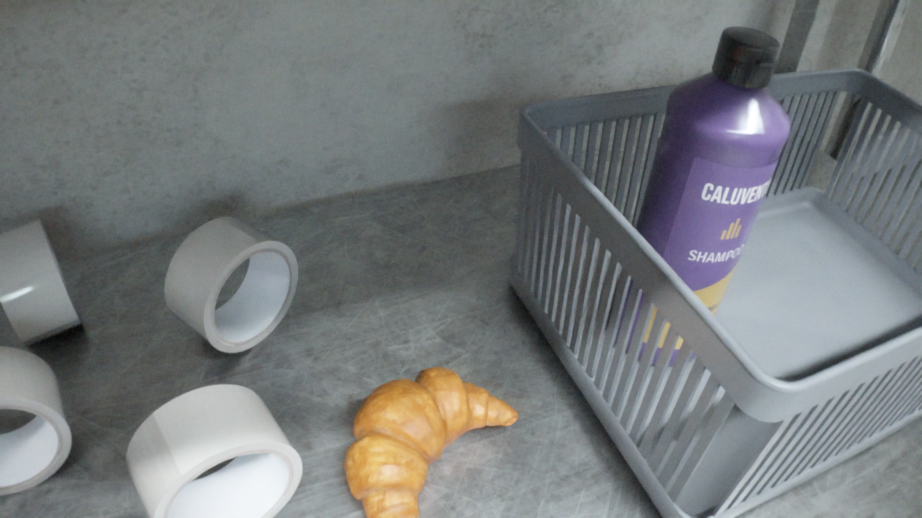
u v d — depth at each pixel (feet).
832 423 1.181
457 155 2.486
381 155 2.348
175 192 2.102
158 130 1.948
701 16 2.533
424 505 1.380
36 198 1.902
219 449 1.110
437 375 1.461
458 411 1.423
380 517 1.270
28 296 1.485
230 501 1.325
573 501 1.399
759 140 1.243
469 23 2.157
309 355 1.686
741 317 1.842
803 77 1.906
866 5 2.893
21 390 1.213
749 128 1.242
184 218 2.175
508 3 2.167
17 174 1.829
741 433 1.532
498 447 1.501
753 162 1.279
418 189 2.276
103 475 1.375
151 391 1.565
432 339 1.750
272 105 2.058
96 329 1.708
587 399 1.586
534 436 1.528
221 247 1.525
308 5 1.903
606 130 1.748
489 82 2.338
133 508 1.322
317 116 2.148
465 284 1.919
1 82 1.650
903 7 2.493
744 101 1.253
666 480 1.309
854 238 2.136
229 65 1.918
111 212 2.045
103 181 1.969
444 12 2.096
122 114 1.867
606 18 2.361
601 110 1.703
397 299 1.859
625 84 2.600
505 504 1.389
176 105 1.924
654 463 1.343
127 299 1.803
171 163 2.033
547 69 2.403
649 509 1.387
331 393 1.597
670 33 2.526
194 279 1.504
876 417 1.314
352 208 2.176
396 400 1.377
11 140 1.760
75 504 1.313
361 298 1.855
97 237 2.077
